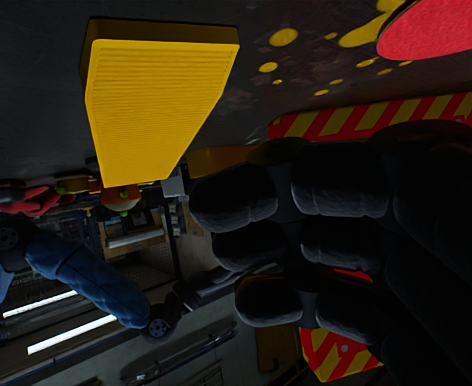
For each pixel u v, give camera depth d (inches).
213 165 19.53
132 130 7.26
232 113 10.84
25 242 19.67
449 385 2.24
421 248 2.31
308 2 4.38
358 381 214.40
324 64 7.19
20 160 13.21
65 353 110.08
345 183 2.18
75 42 4.42
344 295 3.12
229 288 155.83
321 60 6.88
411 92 12.43
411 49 6.55
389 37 5.67
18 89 5.73
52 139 10.26
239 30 4.87
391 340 2.75
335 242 2.83
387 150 2.01
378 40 5.77
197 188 2.55
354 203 2.22
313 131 12.80
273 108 11.13
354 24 5.33
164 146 9.08
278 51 5.97
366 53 6.91
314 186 2.31
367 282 3.25
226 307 154.90
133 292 20.85
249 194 2.47
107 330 120.03
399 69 8.70
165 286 180.50
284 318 3.31
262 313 3.24
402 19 5.00
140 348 126.72
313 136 12.81
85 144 12.05
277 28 5.01
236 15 4.41
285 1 4.25
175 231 176.27
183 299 20.92
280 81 7.88
